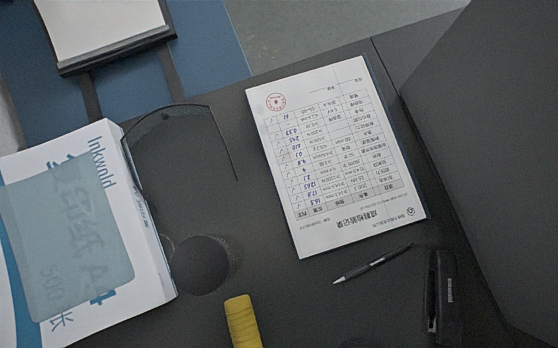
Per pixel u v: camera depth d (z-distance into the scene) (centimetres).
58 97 66.3
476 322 48.0
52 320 43.1
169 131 53.5
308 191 50.5
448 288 44.5
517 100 31.9
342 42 144.8
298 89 53.7
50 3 64.6
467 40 35.4
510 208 38.3
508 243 40.9
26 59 67.8
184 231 50.5
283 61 143.0
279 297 48.7
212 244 34.0
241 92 54.8
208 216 50.9
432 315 47.4
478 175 42.2
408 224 50.6
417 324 47.9
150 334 47.5
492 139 37.3
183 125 53.7
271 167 51.3
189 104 50.1
